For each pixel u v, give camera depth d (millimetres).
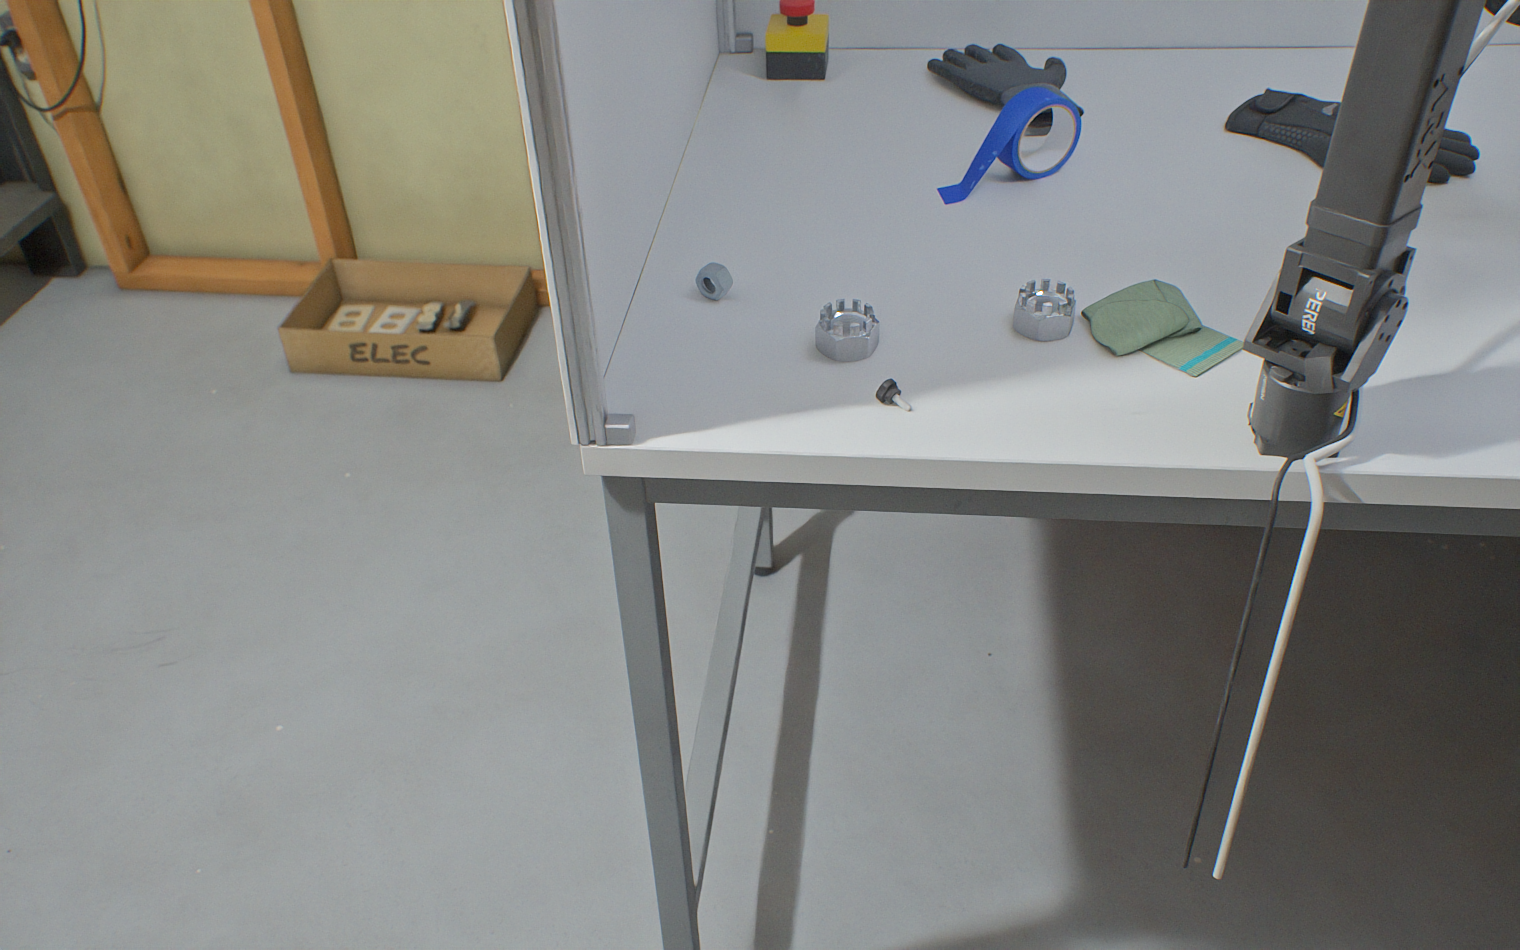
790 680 1961
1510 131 1399
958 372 1080
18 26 2594
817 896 1671
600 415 997
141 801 1824
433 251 2895
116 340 2767
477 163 2756
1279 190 1315
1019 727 1879
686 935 1411
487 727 1907
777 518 2257
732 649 1708
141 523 2294
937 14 1619
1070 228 1268
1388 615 2036
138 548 2242
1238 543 2174
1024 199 1319
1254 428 989
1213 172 1351
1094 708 1903
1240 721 1878
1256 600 2069
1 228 2724
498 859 1729
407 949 1631
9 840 1782
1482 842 1713
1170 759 1827
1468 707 1889
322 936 1650
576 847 1740
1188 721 1880
